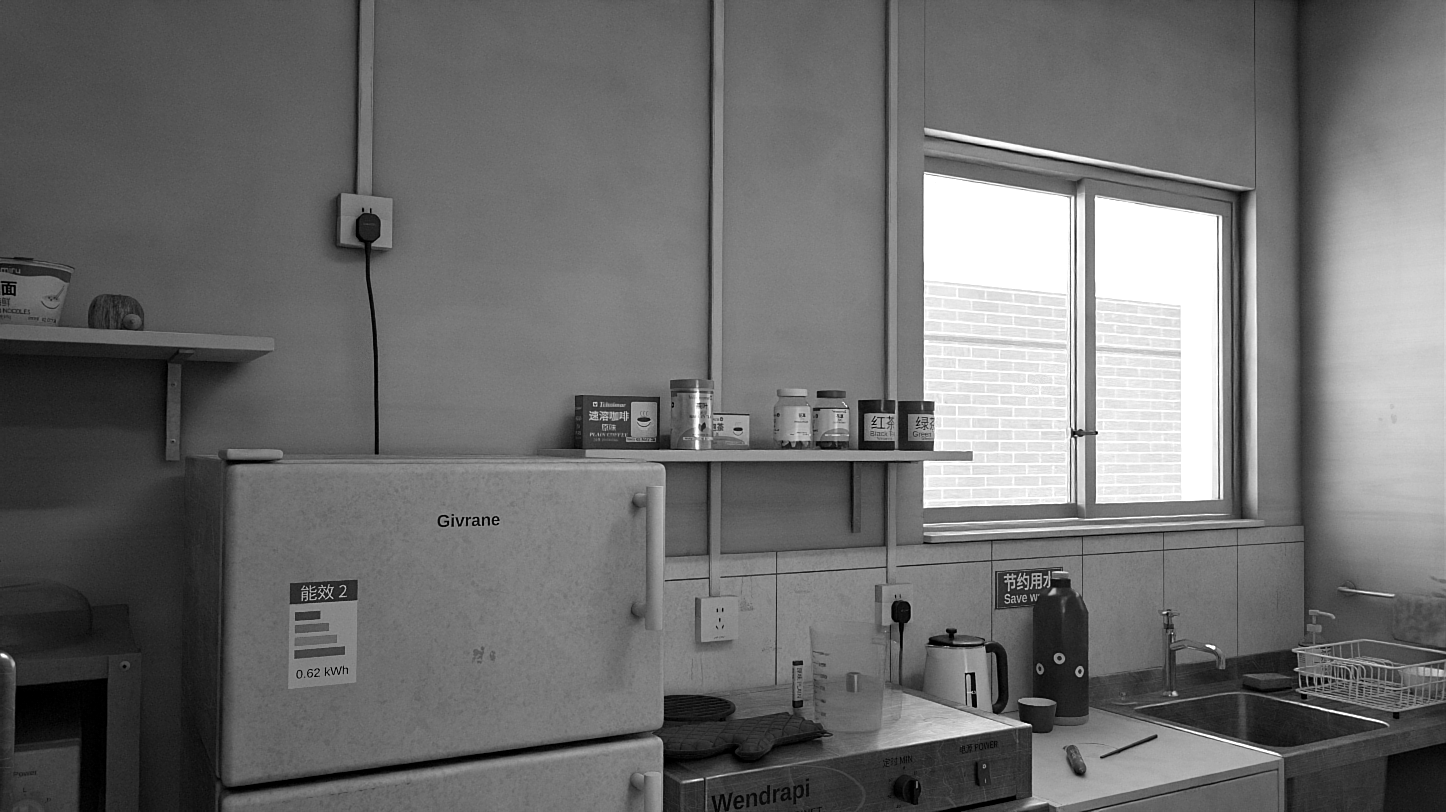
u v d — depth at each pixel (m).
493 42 2.081
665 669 2.225
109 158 1.768
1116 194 2.981
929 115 2.596
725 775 1.678
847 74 2.482
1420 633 2.895
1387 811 3.031
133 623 1.772
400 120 1.994
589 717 1.464
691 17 2.290
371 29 1.957
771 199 2.377
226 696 1.253
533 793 1.424
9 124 1.702
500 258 2.081
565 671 1.449
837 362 2.454
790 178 2.402
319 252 1.922
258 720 1.266
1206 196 3.153
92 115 1.757
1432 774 2.932
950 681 2.334
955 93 2.636
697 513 2.276
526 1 2.115
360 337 1.953
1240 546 3.109
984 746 1.930
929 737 1.895
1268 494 3.187
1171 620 2.857
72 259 1.740
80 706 1.534
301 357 1.904
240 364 1.857
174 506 1.804
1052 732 2.482
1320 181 3.228
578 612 1.459
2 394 1.692
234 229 1.856
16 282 1.539
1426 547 2.955
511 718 1.412
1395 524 3.026
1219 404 3.191
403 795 1.344
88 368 1.748
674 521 2.250
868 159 2.506
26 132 1.713
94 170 1.757
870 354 2.499
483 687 1.395
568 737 1.450
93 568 1.747
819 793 1.760
